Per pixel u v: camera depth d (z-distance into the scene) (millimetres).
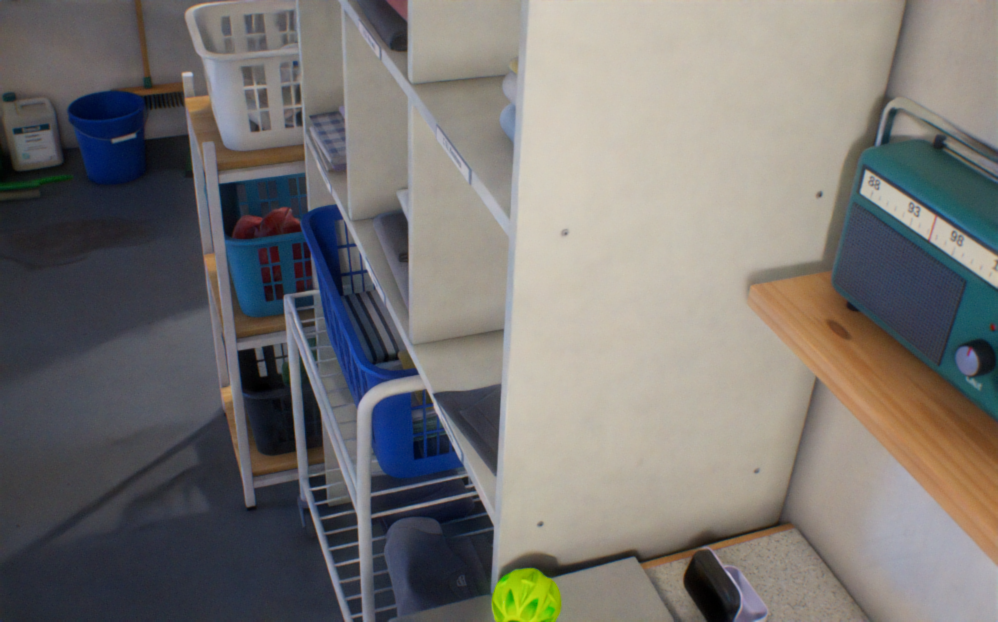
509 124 1139
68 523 2498
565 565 1288
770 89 1020
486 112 1227
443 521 2314
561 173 987
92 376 2967
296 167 2140
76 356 3040
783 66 1011
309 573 2412
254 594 2353
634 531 1300
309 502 2365
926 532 1129
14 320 3172
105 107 3983
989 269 790
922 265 854
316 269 2034
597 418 1173
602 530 1278
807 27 997
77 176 3954
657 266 1088
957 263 821
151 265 3462
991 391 812
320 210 2040
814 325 939
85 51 3981
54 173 3967
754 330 1188
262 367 3039
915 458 802
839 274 951
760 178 1075
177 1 4007
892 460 1166
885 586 1210
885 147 897
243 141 2136
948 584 1104
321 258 1896
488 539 2527
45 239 3568
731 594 1155
